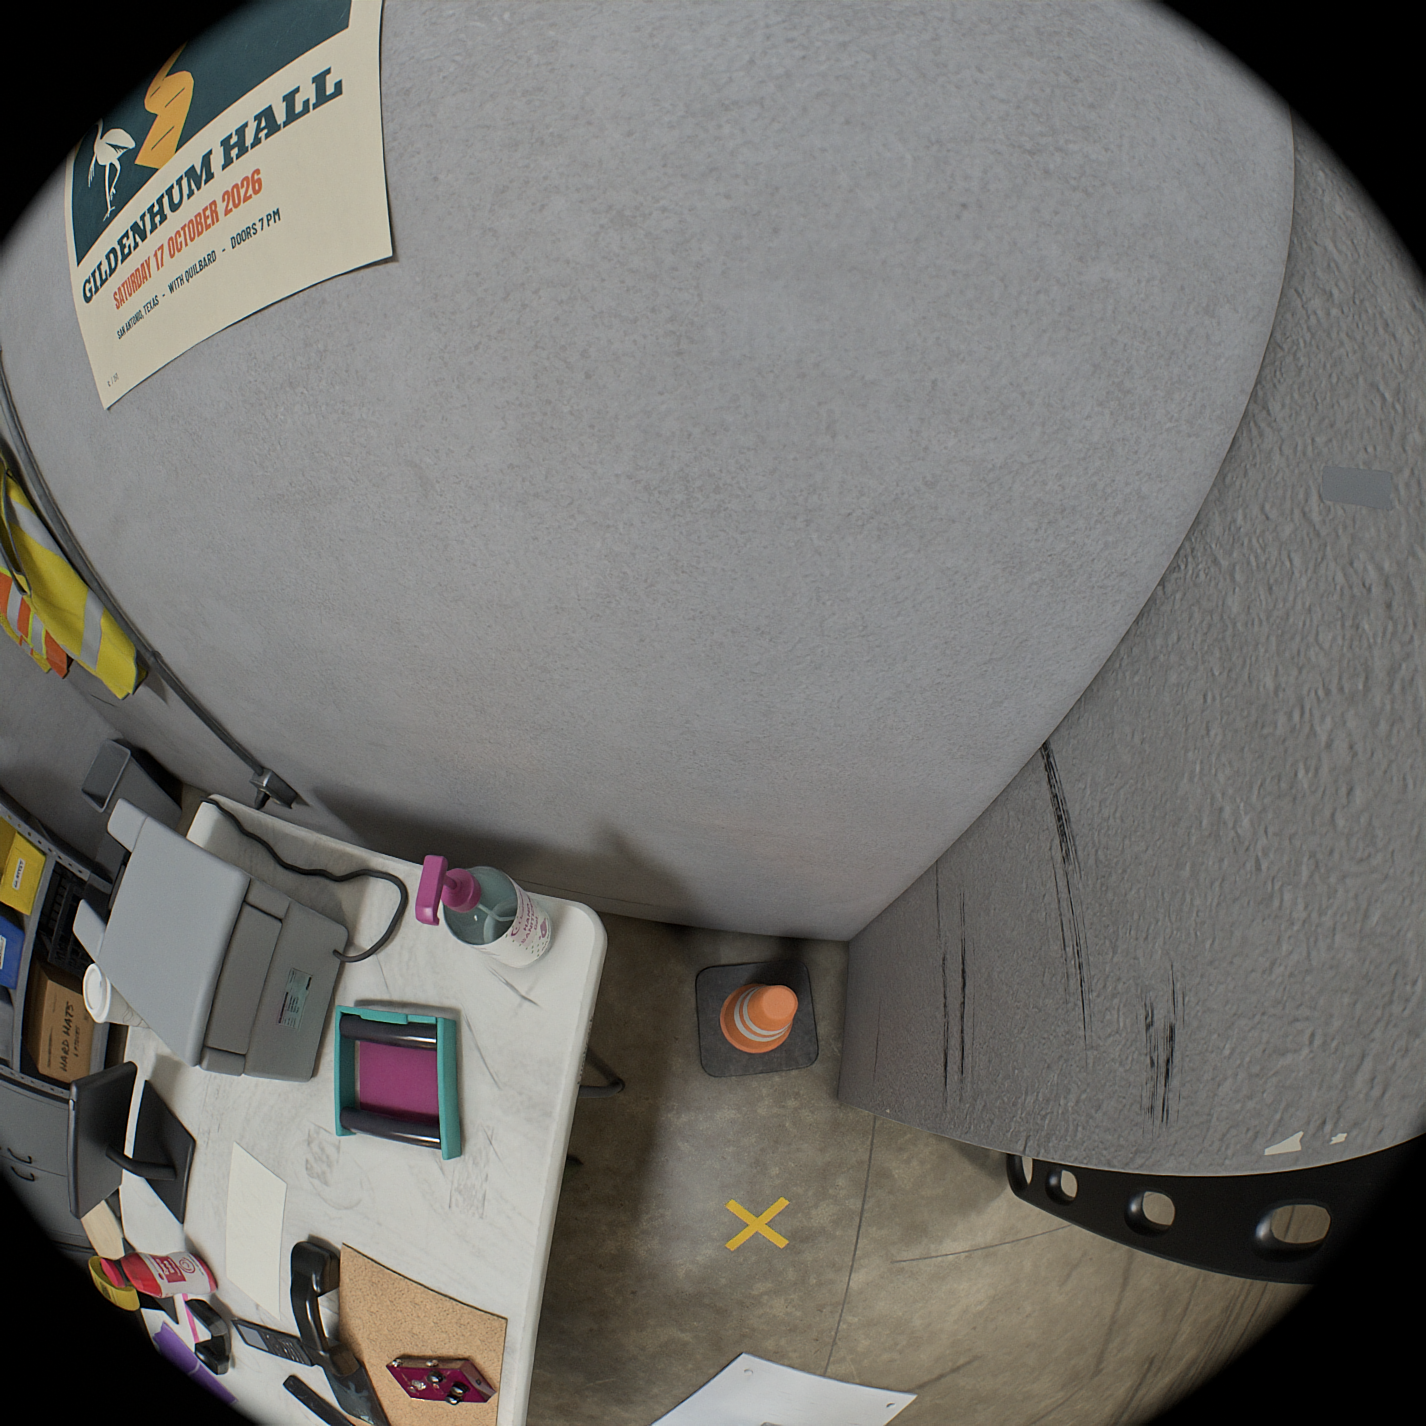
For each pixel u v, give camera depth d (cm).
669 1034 105.5
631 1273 67.6
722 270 19.5
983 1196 73.3
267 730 72.9
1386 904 6.3
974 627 35.6
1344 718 11.2
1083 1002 30.0
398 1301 21.7
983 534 29.3
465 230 17.5
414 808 86.5
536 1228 31.6
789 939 118.9
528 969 49.0
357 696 57.0
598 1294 63.1
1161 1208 53.0
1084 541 27.5
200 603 45.7
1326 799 12.0
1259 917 15.3
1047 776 43.8
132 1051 31.4
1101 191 10.5
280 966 36.7
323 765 79.6
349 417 27.1
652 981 113.3
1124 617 31.4
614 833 77.5
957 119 10.3
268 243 15.0
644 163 15.0
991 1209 70.5
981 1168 78.3
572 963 49.6
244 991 31.1
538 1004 46.7
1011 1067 37.0
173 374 21.0
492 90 10.6
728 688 45.8
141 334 16.4
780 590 36.1
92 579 41.0
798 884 85.4
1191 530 23.7
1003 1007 42.4
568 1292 62.7
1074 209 12.1
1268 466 15.1
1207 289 11.6
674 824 71.2
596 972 49.7
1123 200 10.3
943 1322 50.5
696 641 41.6
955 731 45.9
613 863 89.6
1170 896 23.7
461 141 13.0
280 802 94.1
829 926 107.0
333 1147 33.4
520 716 54.5
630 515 32.7
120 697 59.1
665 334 22.7
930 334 20.3
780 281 19.6
